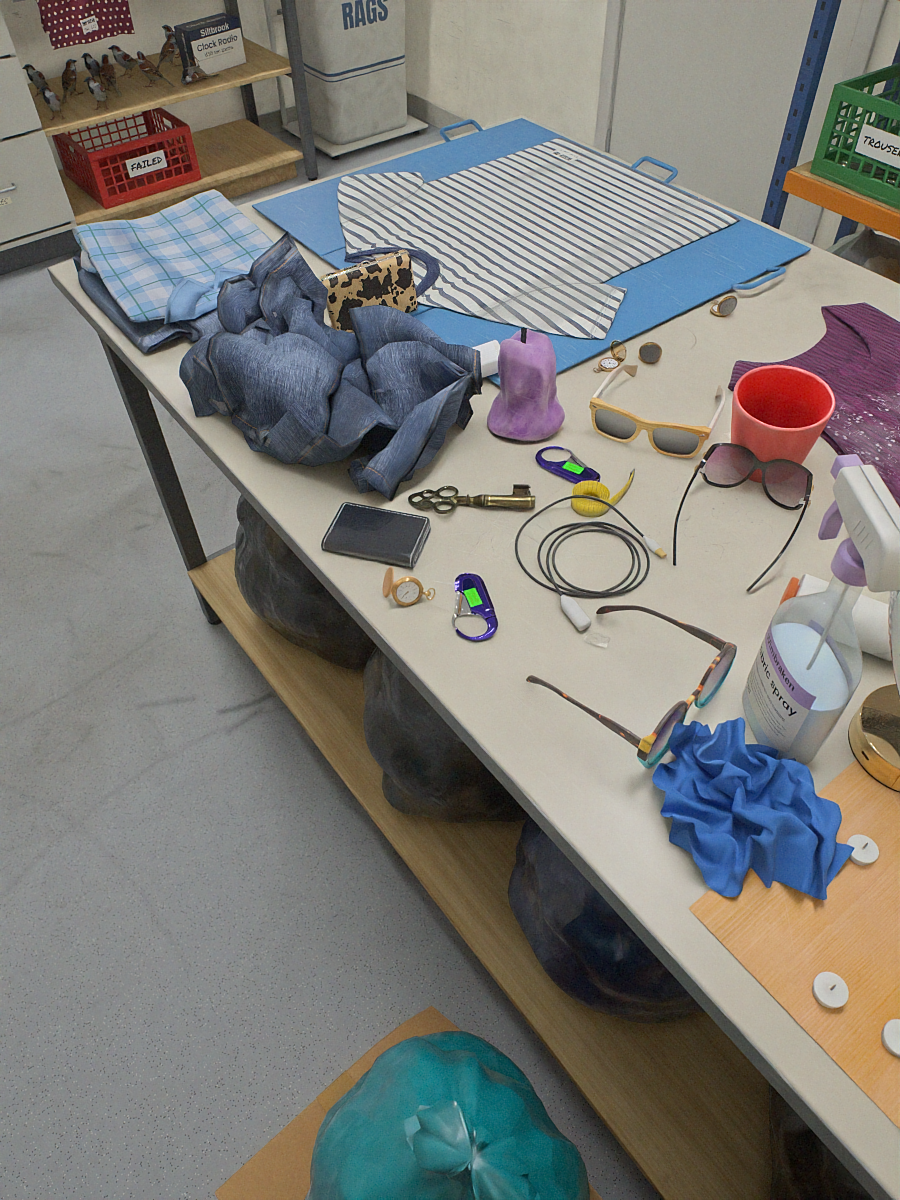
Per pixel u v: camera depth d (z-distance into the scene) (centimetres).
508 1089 79.3
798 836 64.9
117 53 311.1
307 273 105.9
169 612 198.6
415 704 121.5
